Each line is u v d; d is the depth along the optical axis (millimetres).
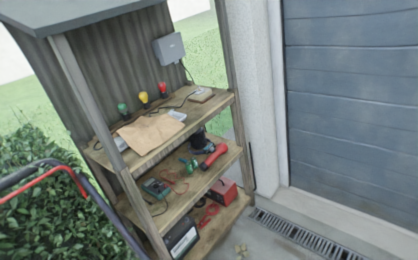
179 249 1302
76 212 890
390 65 997
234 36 1207
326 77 1193
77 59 1003
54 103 973
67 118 1021
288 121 1470
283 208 1608
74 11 674
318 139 1400
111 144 796
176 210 1118
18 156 946
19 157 1002
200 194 1207
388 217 1360
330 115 1279
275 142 1564
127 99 1207
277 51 1261
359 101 1148
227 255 1416
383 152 1194
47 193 798
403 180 1202
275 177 1679
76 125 1054
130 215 1147
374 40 989
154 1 781
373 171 1278
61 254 907
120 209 1191
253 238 1473
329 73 1174
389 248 1280
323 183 1539
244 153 1435
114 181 1249
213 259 1412
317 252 1327
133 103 1236
